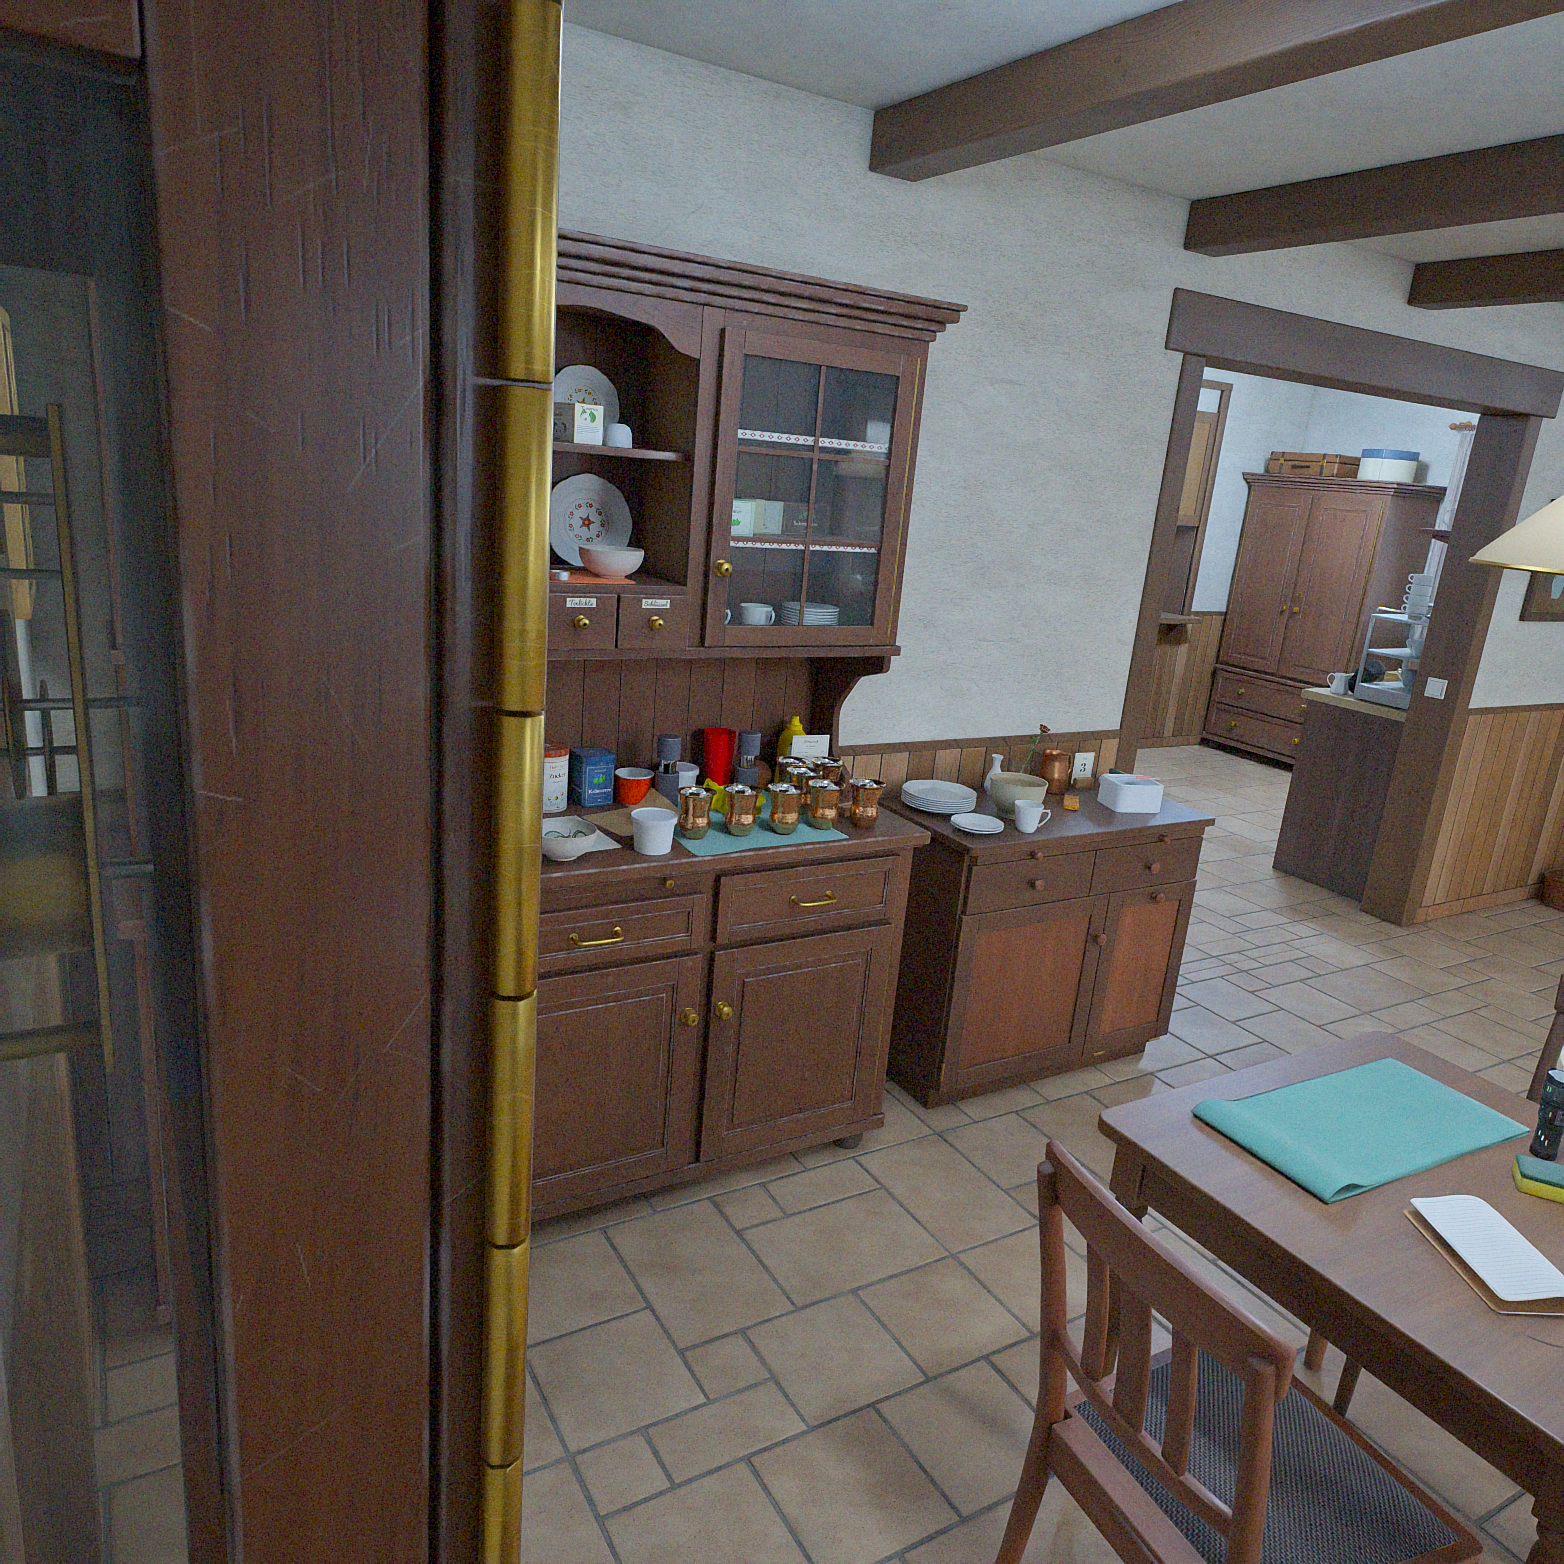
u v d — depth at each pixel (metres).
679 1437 2.107
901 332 2.553
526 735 0.180
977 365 3.105
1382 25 1.707
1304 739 5.519
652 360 2.576
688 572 2.463
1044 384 3.239
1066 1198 1.482
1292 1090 2.012
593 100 2.425
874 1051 2.910
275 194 0.149
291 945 0.177
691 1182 2.842
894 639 2.794
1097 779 3.766
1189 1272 1.279
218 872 0.169
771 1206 2.777
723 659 2.927
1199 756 8.052
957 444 3.144
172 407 0.150
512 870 0.185
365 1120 0.192
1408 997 4.325
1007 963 3.182
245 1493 0.200
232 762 0.165
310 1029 0.182
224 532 0.157
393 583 0.170
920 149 2.611
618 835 2.558
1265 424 7.858
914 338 2.579
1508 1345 1.446
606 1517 1.941
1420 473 7.422
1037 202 3.058
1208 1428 1.624
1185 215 3.329
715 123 2.568
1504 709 4.990
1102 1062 3.613
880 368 2.541
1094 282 3.229
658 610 2.433
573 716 2.760
